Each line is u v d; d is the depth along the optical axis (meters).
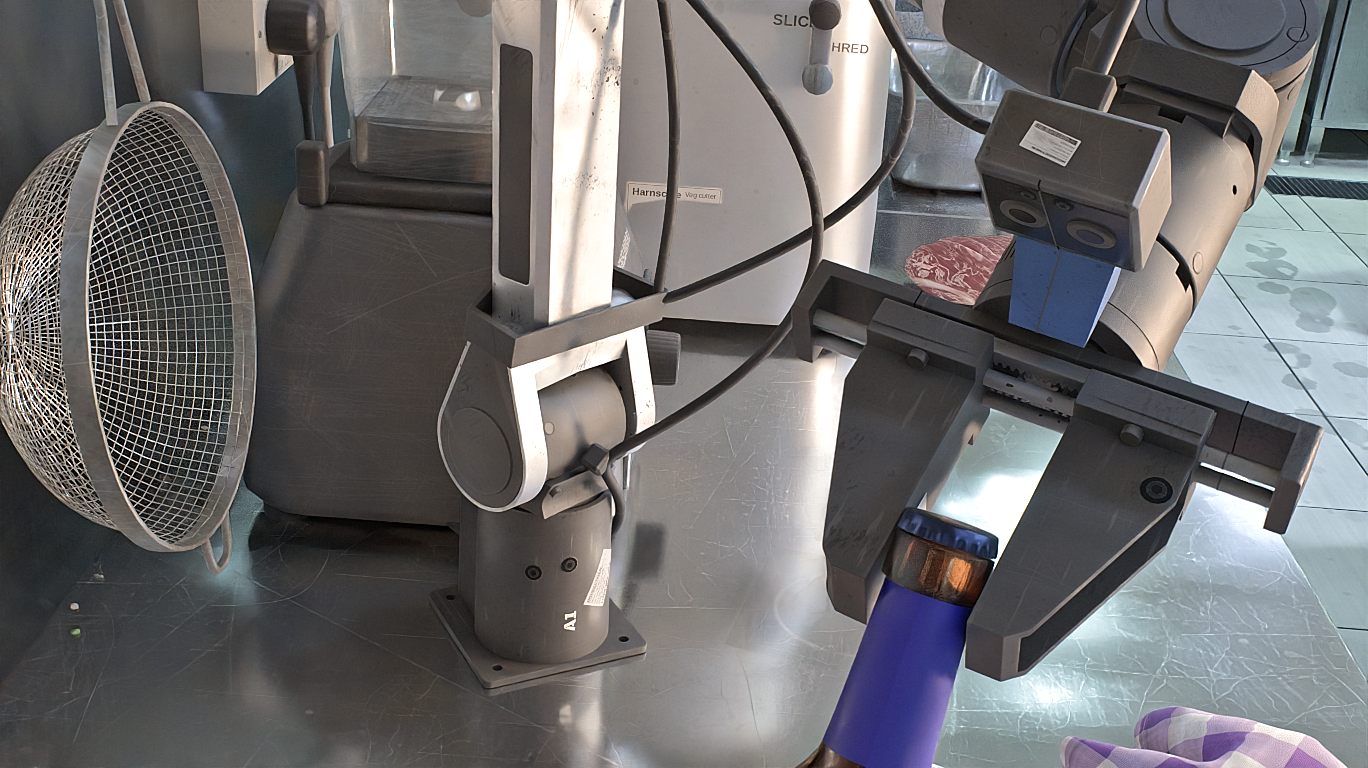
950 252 1.365
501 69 0.713
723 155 1.162
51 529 0.827
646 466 1.029
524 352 0.735
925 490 0.448
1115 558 0.420
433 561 0.909
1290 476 0.425
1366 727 0.821
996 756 0.779
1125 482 0.431
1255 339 3.607
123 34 0.625
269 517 0.942
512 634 0.813
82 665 0.802
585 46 0.706
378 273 0.873
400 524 0.944
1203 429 0.430
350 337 0.879
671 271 1.200
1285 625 0.904
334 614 0.855
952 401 0.453
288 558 0.903
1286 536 2.789
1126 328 0.450
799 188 1.171
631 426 0.807
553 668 0.816
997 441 1.093
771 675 0.829
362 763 0.746
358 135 0.882
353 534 0.931
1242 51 0.497
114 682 0.790
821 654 0.849
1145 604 0.914
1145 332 0.454
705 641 0.853
